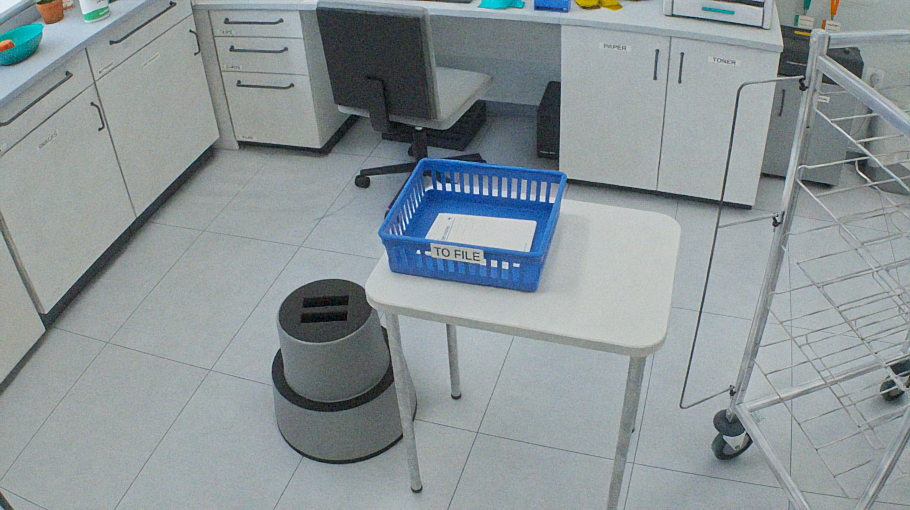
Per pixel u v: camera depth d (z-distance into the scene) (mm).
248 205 3180
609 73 2744
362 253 2878
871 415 2116
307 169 3373
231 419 2277
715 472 2024
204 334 2578
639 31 2590
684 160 2863
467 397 2304
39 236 2460
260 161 3458
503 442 2164
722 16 2561
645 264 1610
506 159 3339
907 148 2848
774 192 3054
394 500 2030
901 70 2853
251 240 2985
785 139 2974
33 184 2390
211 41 3204
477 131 3536
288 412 2085
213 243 2986
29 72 2292
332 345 1948
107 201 2790
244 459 2157
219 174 3395
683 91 2690
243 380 2403
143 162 2963
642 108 2788
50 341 2585
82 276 2795
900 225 2840
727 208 2980
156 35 2879
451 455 2139
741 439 1987
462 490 2044
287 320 2015
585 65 2755
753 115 2652
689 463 2057
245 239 2993
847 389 2206
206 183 3344
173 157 3152
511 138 3479
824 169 2991
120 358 2503
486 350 2452
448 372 2388
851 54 2700
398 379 1761
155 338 2574
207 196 3259
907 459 1970
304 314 2036
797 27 2925
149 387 2393
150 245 3005
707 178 2877
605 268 1607
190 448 2193
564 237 1697
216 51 3238
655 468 2054
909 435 1230
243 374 2423
